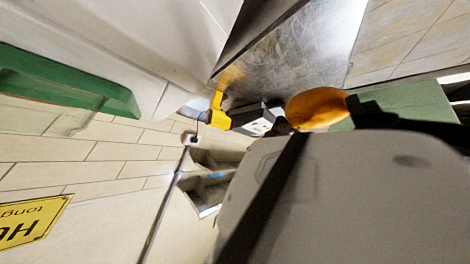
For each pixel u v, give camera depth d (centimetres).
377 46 64.3
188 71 8.7
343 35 14.7
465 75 66.2
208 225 66.2
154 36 6.9
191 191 55.1
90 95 17.2
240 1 14.9
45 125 27.2
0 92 18.0
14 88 17.1
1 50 7.5
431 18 49.6
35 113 26.3
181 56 8.2
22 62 8.0
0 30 6.7
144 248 42.1
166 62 7.9
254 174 6.6
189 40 8.8
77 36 6.7
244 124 39.2
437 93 67.8
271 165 6.3
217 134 73.2
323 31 14.5
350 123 91.4
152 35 6.8
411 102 73.4
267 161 6.9
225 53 30.2
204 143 64.7
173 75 9.4
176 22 8.0
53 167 27.9
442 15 48.1
